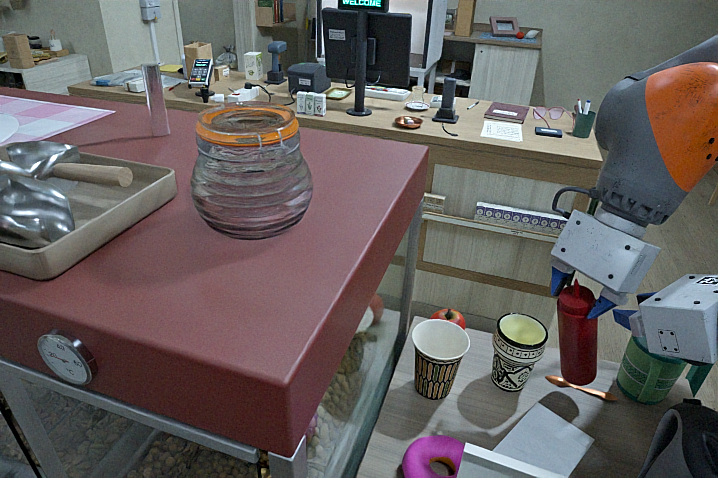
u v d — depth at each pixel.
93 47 2.862
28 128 0.728
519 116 2.037
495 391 0.795
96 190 0.545
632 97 0.593
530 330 0.791
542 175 1.768
